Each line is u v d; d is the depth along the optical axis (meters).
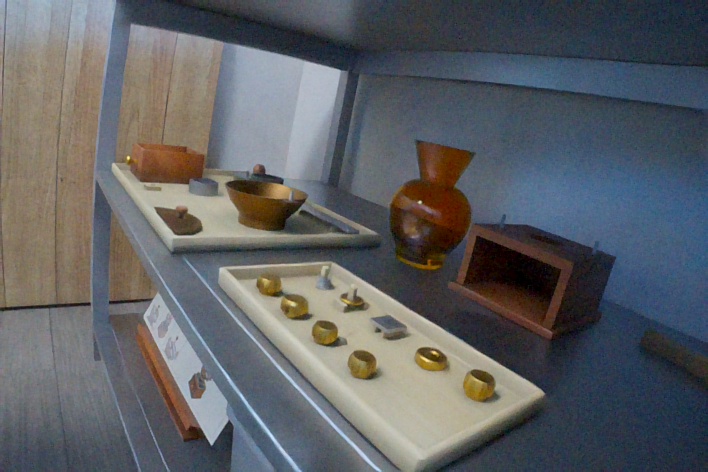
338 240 0.582
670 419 0.292
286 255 0.518
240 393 0.252
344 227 0.634
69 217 1.027
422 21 0.644
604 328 0.467
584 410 0.292
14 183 0.923
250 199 0.552
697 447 0.261
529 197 0.754
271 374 0.278
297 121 1.366
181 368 0.732
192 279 0.398
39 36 0.858
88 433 0.696
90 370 0.868
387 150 1.046
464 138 0.866
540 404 0.293
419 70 0.885
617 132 0.622
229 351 0.295
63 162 0.979
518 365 0.349
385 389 0.277
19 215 0.950
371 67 1.005
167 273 0.399
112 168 0.783
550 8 0.445
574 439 0.256
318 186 1.061
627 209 0.614
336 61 1.039
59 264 1.044
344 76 1.073
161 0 0.764
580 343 0.414
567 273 0.399
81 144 0.992
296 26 0.869
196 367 0.705
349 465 0.210
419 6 0.567
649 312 0.585
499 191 0.804
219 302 0.364
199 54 1.095
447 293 0.493
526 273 0.560
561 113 0.698
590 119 0.657
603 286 0.476
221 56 1.132
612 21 0.428
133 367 0.768
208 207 0.647
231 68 1.209
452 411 0.264
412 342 0.349
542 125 0.728
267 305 0.366
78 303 1.126
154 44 1.018
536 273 0.548
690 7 0.342
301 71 1.342
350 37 0.892
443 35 0.706
